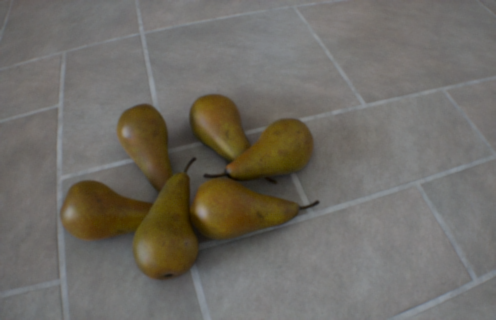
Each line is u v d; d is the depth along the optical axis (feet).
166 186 1.571
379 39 2.567
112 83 2.241
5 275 1.486
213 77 2.278
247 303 1.475
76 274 1.515
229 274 1.548
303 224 1.697
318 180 1.842
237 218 1.496
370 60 2.417
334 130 2.040
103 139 1.971
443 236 1.663
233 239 1.648
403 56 2.460
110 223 1.502
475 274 1.550
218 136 1.795
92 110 2.101
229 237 1.536
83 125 2.030
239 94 2.191
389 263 1.586
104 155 1.906
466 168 1.907
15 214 1.675
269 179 1.809
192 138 1.985
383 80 2.301
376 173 1.873
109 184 1.799
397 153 1.953
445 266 1.574
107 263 1.554
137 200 1.611
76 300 1.446
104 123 2.041
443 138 2.026
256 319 1.437
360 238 1.658
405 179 1.854
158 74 2.292
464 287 1.516
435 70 2.386
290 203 1.660
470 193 1.808
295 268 1.570
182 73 2.298
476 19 2.831
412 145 1.989
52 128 2.014
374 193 1.805
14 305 1.407
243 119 2.073
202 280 1.529
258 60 2.384
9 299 1.421
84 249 1.587
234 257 1.595
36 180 1.799
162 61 2.369
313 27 2.626
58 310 1.413
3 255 1.542
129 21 2.658
